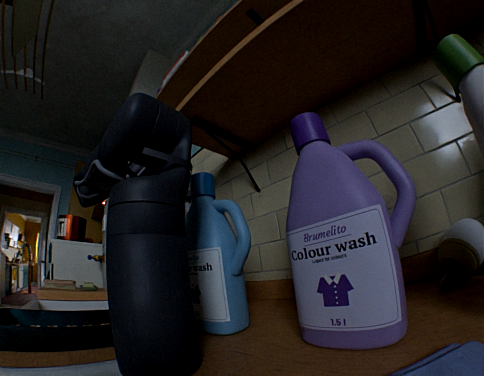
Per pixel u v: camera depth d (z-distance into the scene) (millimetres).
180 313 147
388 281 125
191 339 146
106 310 243
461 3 109
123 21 1041
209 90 364
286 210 471
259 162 562
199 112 421
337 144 403
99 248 871
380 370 82
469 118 92
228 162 662
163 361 115
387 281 126
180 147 229
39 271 2436
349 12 209
